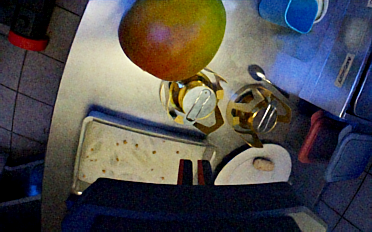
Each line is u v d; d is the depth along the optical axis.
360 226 0.505
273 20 0.424
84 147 0.308
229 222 0.078
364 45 0.480
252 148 0.496
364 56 0.470
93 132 0.316
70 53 0.296
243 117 0.458
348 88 0.471
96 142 0.320
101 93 0.333
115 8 0.325
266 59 0.496
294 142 0.595
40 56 0.875
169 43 0.272
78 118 0.314
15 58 0.794
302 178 0.652
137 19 0.267
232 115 0.477
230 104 0.459
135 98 0.366
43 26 0.765
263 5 0.443
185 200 0.085
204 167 0.143
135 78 0.361
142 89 0.370
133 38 0.265
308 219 0.087
